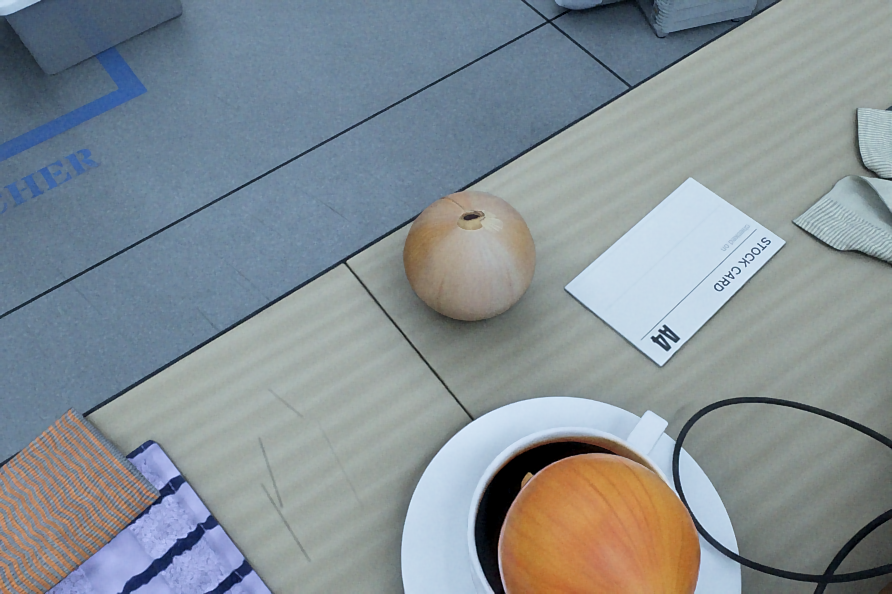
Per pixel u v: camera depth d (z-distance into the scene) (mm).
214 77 1826
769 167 531
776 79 574
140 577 394
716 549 382
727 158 536
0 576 378
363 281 491
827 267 487
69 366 1434
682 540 289
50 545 393
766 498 412
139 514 411
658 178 528
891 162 518
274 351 466
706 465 422
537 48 1850
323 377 456
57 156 1708
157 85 1817
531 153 543
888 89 566
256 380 456
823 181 523
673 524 289
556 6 1928
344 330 472
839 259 490
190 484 424
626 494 288
